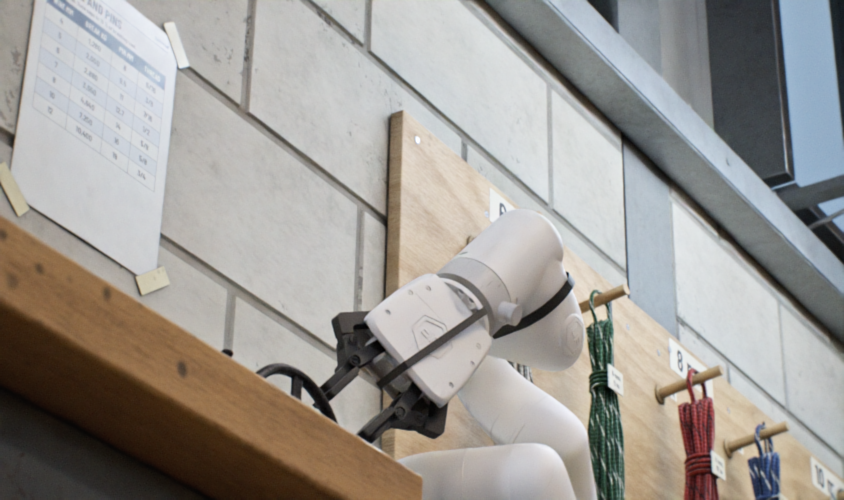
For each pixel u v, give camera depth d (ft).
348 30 8.228
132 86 6.877
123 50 6.888
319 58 7.979
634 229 10.113
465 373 5.785
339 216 7.788
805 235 11.447
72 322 2.686
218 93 7.339
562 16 9.455
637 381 9.474
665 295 10.217
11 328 2.636
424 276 5.893
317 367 7.380
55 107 6.495
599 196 9.858
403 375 5.739
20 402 2.795
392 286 7.895
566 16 9.469
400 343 5.702
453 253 8.312
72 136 6.528
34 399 2.819
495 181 8.971
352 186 7.929
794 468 10.842
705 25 13.516
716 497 9.232
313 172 7.739
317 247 7.598
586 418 8.926
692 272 10.585
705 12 13.572
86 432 2.911
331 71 8.030
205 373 2.901
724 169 10.658
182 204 6.951
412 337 5.733
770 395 11.051
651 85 10.120
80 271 2.728
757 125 12.926
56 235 6.341
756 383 10.927
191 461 2.993
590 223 9.690
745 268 11.269
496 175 8.995
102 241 6.515
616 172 10.105
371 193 8.037
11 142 6.301
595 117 10.069
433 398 5.691
